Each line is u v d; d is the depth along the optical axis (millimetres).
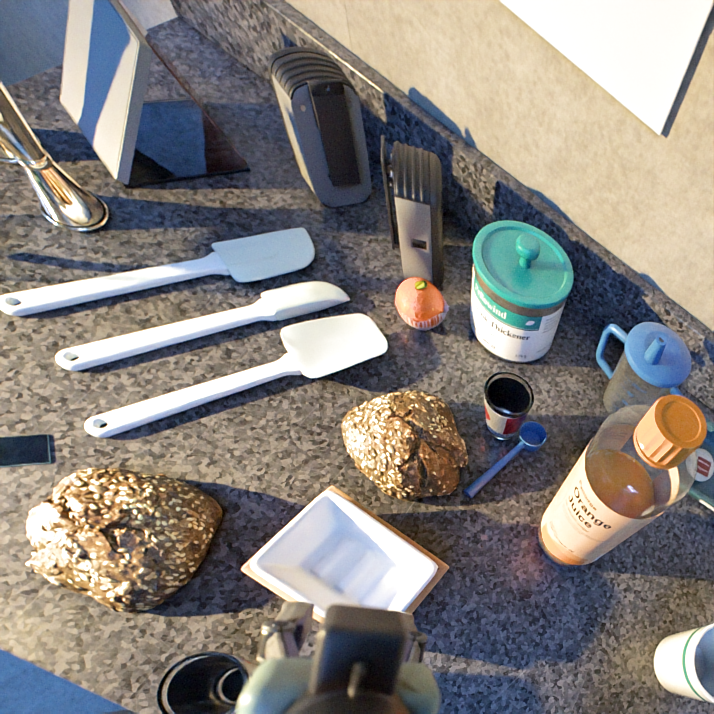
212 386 358
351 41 402
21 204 352
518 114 388
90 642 300
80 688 952
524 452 446
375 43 394
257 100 446
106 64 340
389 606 339
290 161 441
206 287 384
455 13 349
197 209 398
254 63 444
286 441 374
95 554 286
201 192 403
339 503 330
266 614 337
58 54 578
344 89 367
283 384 385
